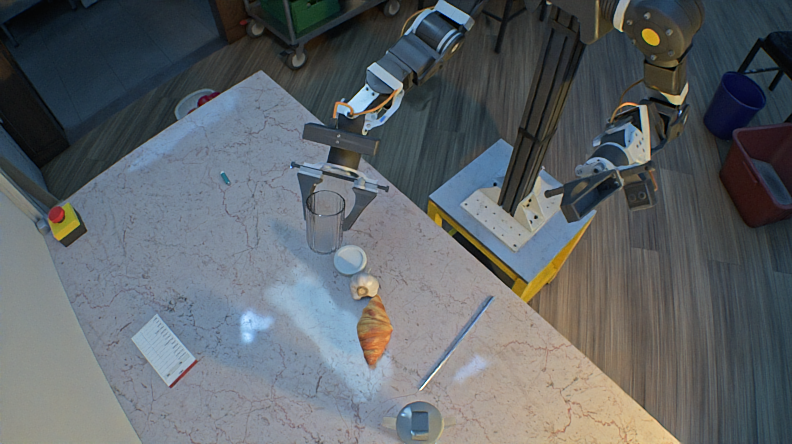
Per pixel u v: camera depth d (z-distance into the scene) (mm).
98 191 1037
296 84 2231
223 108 1168
